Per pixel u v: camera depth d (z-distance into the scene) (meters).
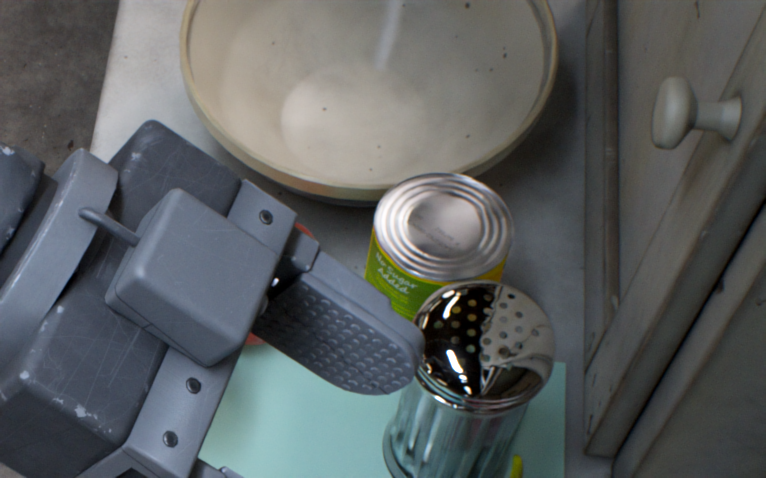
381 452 0.834
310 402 0.852
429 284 0.770
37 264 0.372
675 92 0.582
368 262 0.813
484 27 0.920
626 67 0.846
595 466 0.824
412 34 0.949
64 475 0.401
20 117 2.052
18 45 2.114
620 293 0.795
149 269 0.364
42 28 2.126
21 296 0.374
